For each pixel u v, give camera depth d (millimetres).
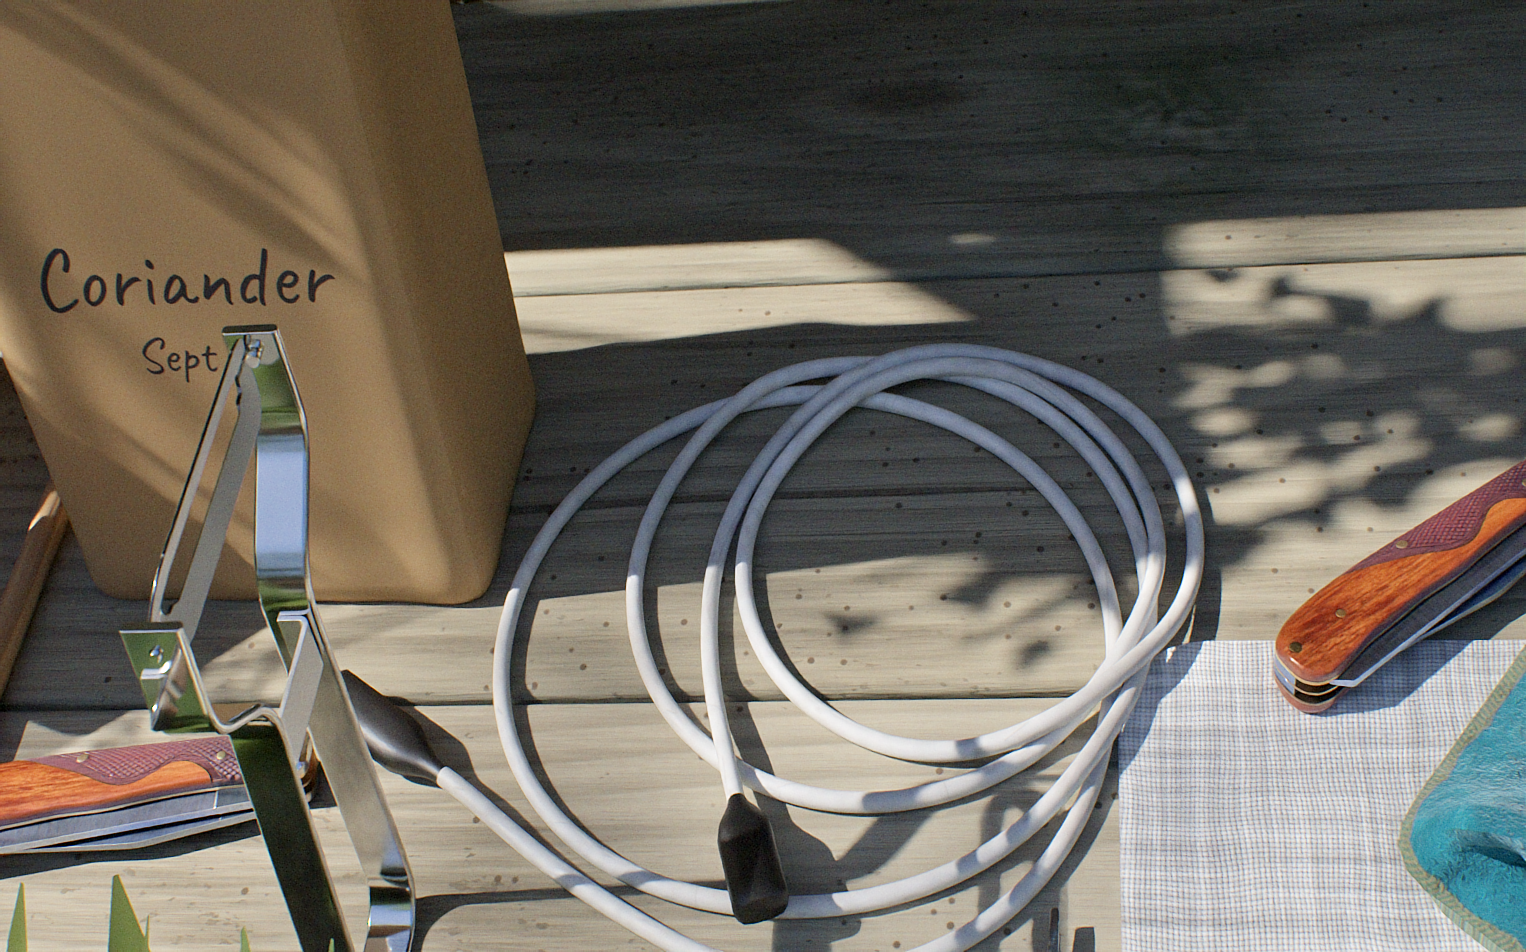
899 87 704
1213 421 591
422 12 527
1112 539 568
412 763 538
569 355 641
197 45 480
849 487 592
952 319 630
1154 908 492
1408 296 612
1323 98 673
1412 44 685
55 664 587
